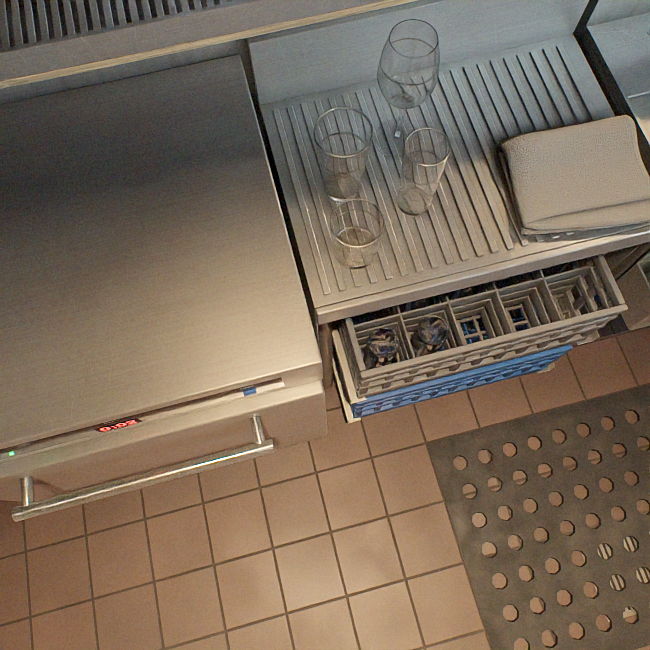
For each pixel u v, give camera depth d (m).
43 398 0.770
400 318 1.069
